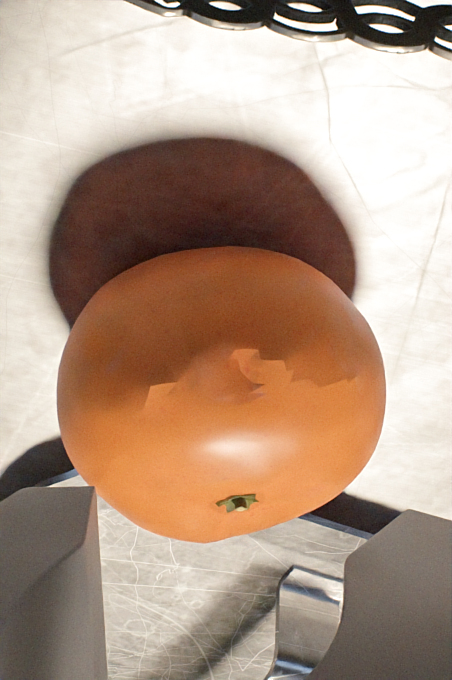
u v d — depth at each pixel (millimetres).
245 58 338
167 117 348
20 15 328
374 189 365
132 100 345
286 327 345
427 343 400
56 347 396
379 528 451
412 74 343
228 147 355
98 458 356
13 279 379
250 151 356
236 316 344
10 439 418
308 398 346
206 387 341
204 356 341
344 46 337
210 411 342
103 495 369
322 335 348
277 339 343
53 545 267
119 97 344
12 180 358
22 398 408
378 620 245
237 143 354
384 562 263
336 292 359
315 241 375
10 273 378
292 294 349
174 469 351
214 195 364
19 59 336
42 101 344
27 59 336
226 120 349
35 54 335
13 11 328
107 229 370
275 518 375
